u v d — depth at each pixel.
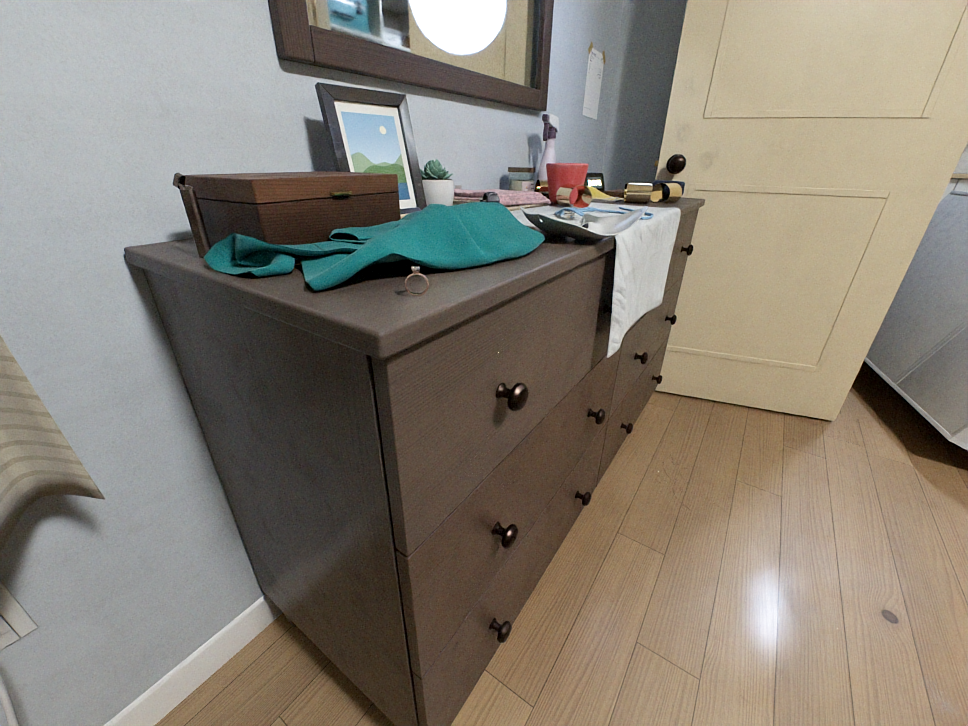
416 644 0.469
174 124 0.530
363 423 0.351
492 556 0.593
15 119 0.420
